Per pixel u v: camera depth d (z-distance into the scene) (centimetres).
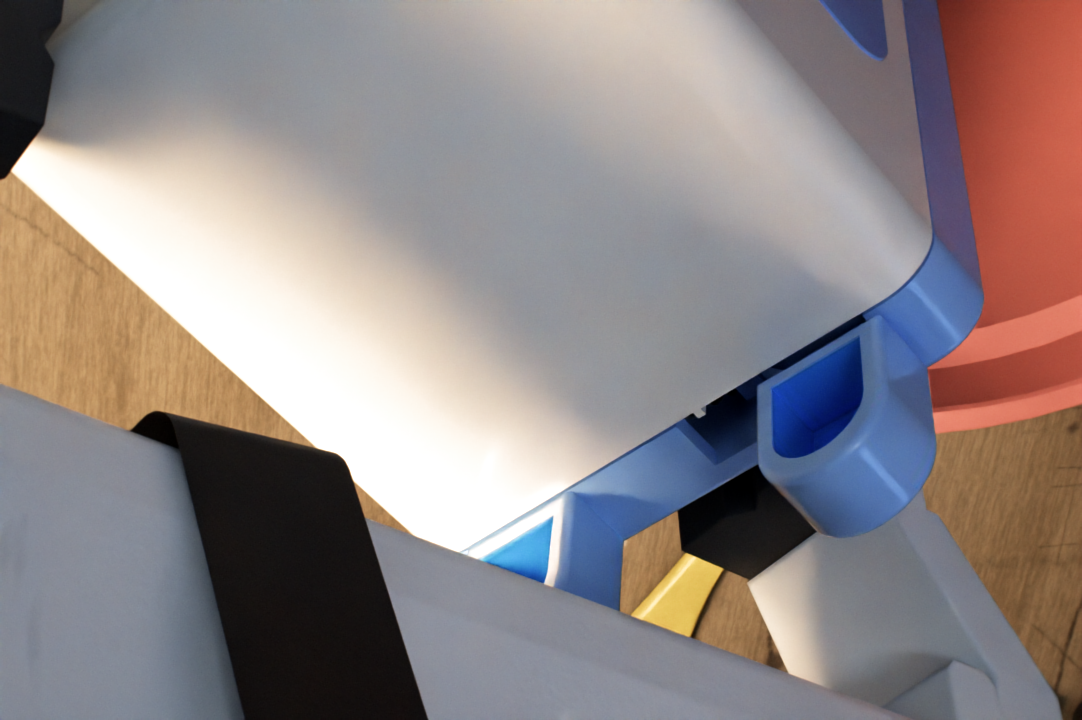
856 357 18.1
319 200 17.8
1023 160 38.7
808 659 20.0
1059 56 40.1
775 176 17.4
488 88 17.0
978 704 18.2
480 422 19.1
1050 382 34.2
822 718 15.7
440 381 18.8
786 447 17.9
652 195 17.5
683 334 18.4
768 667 15.9
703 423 19.8
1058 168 38.1
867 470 17.1
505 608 14.4
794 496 17.4
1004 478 60.9
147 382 52.6
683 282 18.0
